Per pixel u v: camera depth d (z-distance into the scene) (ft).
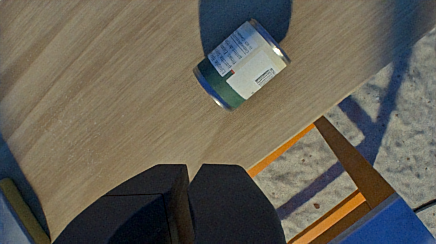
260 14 1.111
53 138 1.294
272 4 1.100
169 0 1.144
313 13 1.087
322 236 1.330
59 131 1.286
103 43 1.202
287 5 1.094
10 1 1.225
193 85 1.183
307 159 3.685
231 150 1.204
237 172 0.425
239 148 1.198
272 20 1.109
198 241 0.293
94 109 1.250
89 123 1.262
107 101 1.237
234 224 0.313
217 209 0.339
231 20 1.128
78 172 1.305
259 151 1.190
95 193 1.310
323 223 3.324
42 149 1.312
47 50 1.235
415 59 3.347
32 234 1.305
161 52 1.178
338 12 1.075
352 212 1.307
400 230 1.157
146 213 0.358
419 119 3.443
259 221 0.314
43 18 1.218
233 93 0.999
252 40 0.957
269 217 0.320
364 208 1.264
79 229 0.317
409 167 3.542
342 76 1.109
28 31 1.235
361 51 1.086
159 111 1.216
